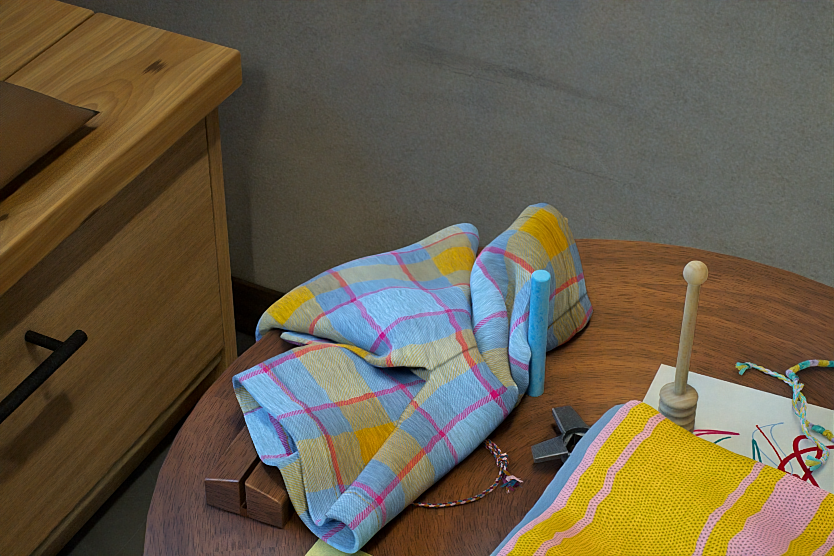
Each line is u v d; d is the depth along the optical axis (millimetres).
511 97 1522
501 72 1512
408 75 1562
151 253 1518
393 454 866
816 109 1388
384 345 936
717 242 1506
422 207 1642
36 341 1371
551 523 826
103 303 1469
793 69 1378
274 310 990
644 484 844
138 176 1462
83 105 1427
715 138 1448
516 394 915
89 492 1549
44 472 1461
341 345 947
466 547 858
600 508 842
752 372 964
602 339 987
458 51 1521
